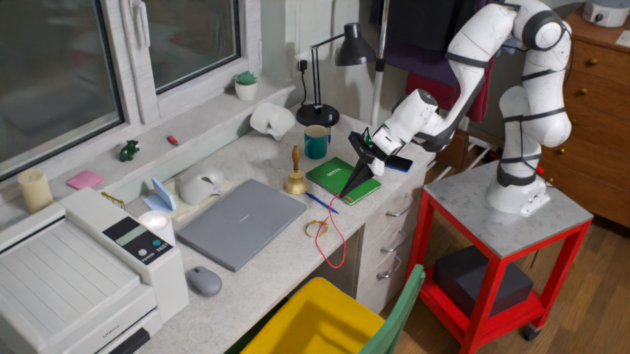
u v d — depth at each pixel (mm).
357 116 2702
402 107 1448
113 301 1187
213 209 1634
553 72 1492
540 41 1365
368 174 1506
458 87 2623
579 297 2390
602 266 2545
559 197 1873
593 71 2344
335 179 1787
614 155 2456
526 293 2051
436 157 2944
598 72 2333
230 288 1421
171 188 1743
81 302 1159
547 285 2024
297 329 1582
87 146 1641
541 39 1360
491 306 1807
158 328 1282
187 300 1352
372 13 2243
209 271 1417
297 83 2176
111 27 1543
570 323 2275
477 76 1443
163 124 1843
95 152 1672
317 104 2163
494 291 1753
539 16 1349
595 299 2383
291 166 1858
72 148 1629
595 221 2801
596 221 2802
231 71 1984
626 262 2570
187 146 1770
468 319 2007
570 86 2437
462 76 1448
